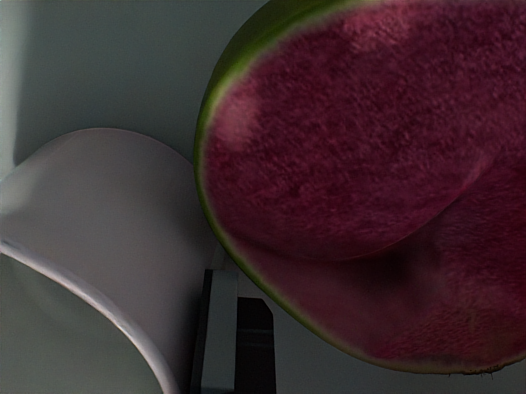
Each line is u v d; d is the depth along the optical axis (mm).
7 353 158
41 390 156
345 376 196
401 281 146
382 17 103
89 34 163
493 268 137
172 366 105
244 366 106
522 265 134
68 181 128
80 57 165
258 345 112
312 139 118
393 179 120
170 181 151
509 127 115
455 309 139
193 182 162
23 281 179
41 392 155
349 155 119
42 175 130
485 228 133
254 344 112
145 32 162
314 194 123
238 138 117
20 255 96
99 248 109
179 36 162
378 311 147
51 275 97
